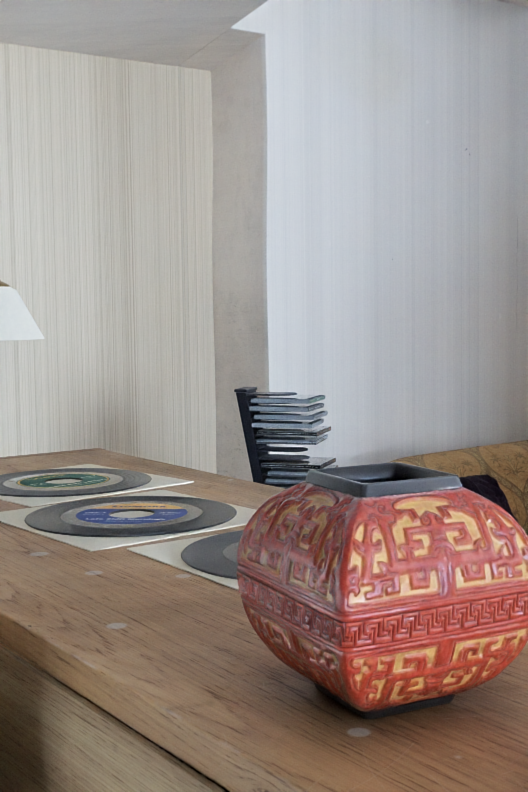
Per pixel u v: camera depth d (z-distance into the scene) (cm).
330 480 45.9
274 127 371.5
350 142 390.9
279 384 378.8
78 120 367.6
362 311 398.5
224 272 394.9
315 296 385.7
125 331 382.3
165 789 46.0
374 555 41.8
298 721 44.8
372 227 399.0
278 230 374.9
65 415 371.0
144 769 47.5
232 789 42.3
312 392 387.3
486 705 46.3
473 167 426.9
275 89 370.9
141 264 384.5
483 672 45.3
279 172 373.8
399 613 41.8
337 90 386.2
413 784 38.8
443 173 417.9
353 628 40.9
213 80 395.3
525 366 450.6
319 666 43.7
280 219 375.1
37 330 309.7
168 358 392.9
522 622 44.8
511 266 442.4
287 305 378.9
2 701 61.3
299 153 378.2
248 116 378.6
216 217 397.8
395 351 408.9
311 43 378.5
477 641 44.0
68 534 82.2
